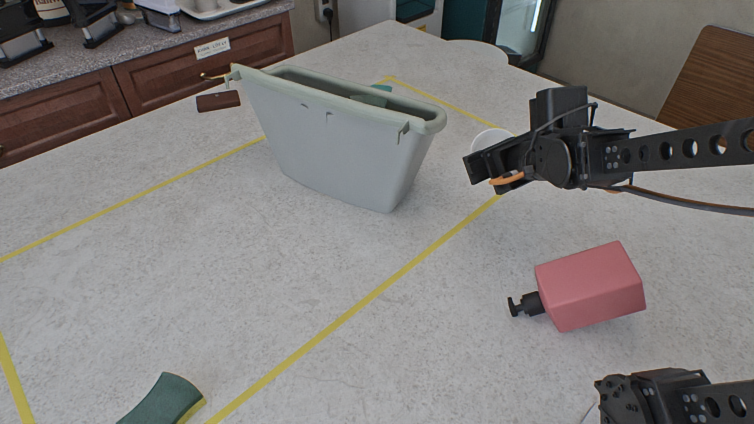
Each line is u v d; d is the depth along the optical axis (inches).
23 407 24.66
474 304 29.29
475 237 33.50
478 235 33.64
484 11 81.54
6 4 42.65
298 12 80.42
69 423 24.06
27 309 29.19
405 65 53.13
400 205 36.01
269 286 30.40
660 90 88.45
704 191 37.02
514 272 31.14
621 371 25.98
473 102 47.13
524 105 46.65
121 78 47.49
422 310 28.99
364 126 29.93
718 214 35.10
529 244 32.98
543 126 22.43
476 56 54.71
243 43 54.98
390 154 30.68
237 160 40.28
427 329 28.00
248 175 38.78
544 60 103.29
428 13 78.00
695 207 15.84
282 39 58.31
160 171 39.23
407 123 27.89
